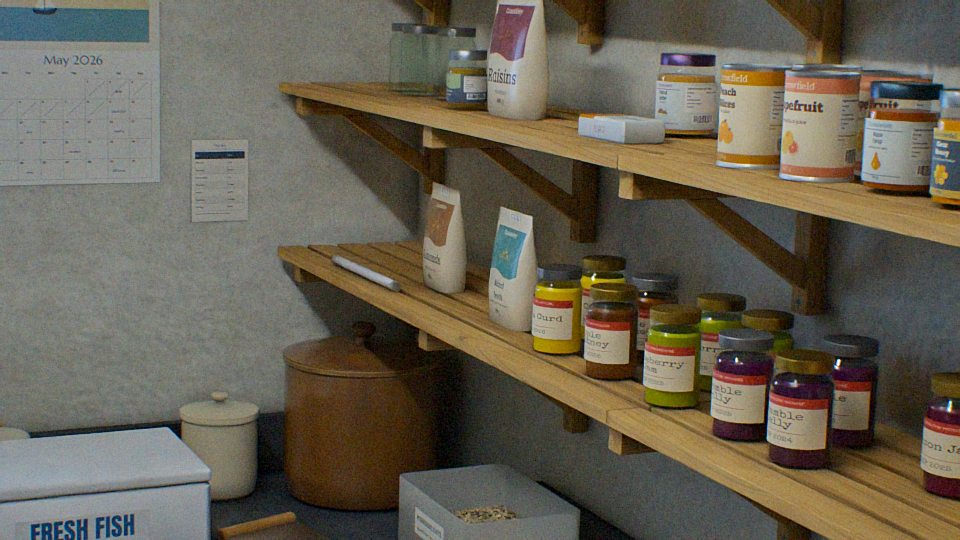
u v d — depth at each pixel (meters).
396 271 2.868
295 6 3.058
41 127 2.904
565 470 2.708
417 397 2.936
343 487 2.919
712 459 1.773
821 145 1.681
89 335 3.001
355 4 3.105
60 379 2.993
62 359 2.988
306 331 3.172
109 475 2.564
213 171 3.043
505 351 2.263
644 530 2.483
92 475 2.562
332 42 3.098
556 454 2.735
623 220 2.499
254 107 3.057
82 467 2.601
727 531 2.277
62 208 2.944
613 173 2.521
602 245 2.562
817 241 2.030
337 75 3.113
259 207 3.093
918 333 1.896
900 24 1.901
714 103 2.138
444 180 3.103
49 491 2.513
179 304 3.060
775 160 1.799
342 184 3.153
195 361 3.091
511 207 2.848
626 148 1.981
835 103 1.674
